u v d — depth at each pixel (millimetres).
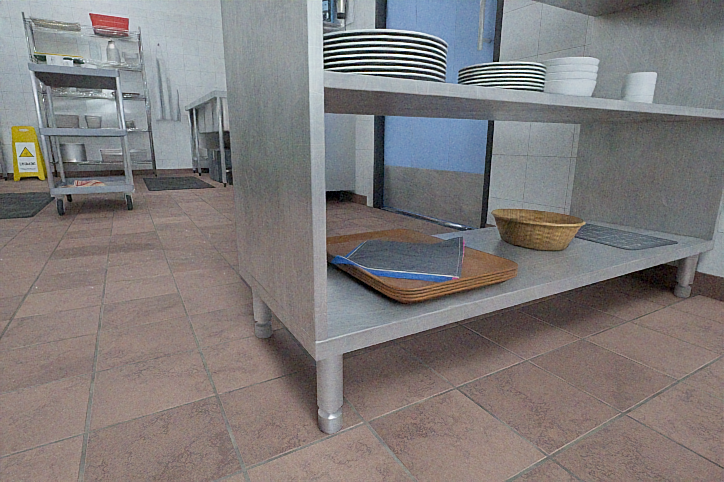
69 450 608
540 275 859
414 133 2477
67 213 2577
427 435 644
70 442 625
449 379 796
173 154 5703
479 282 745
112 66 5039
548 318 1075
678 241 1164
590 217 1481
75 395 740
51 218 2410
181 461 589
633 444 627
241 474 566
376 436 643
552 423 673
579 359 872
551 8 1568
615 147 1379
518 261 959
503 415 692
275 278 700
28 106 4825
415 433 648
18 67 4711
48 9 4737
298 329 624
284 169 598
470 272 802
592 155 1450
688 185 1211
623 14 1311
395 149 2669
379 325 621
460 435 644
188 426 661
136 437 636
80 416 684
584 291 1272
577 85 992
